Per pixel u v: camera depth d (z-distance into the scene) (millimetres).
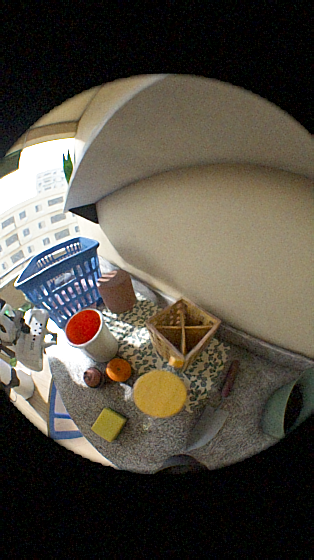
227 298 266
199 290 318
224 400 154
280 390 93
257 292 205
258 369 200
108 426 78
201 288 310
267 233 148
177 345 303
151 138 73
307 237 93
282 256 143
